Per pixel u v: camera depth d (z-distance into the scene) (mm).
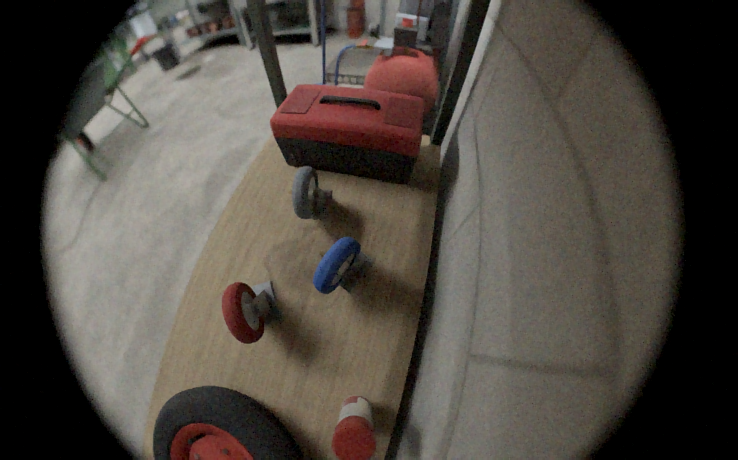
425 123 1082
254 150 988
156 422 276
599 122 112
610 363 74
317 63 1408
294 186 450
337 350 449
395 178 611
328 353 445
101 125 1312
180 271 718
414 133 486
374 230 575
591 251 115
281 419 375
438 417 269
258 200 613
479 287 294
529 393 131
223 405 317
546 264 165
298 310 485
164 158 996
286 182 641
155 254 744
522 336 170
